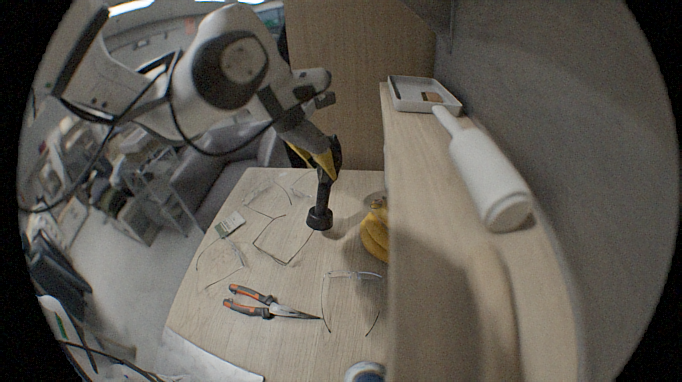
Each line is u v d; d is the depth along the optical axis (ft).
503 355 0.193
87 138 5.069
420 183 0.689
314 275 1.527
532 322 0.286
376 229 1.570
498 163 0.496
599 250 0.224
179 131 0.531
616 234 0.170
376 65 1.846
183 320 1.094
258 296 1.305
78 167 3.097
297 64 1.896
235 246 1.719
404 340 0.332
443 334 0.329
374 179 2.373
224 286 1.404
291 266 1.586
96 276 2.866
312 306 1.330
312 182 2.372
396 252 0.498
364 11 1.478
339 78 1.978
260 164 3.525
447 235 0.524
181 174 3.314
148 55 8.655
